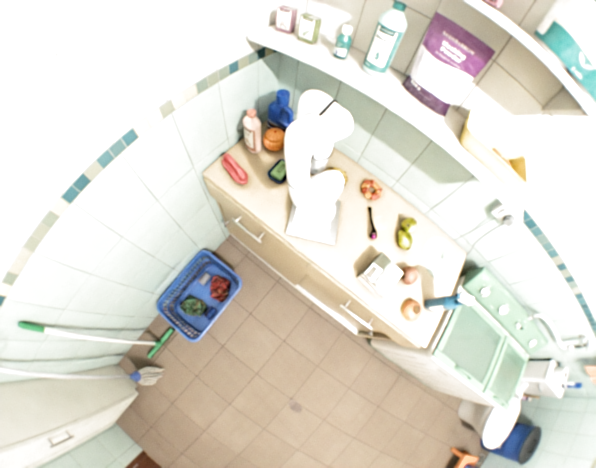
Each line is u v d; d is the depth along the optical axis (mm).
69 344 757
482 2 197
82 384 852
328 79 800
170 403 1304
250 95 886
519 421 1189
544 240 586
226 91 760
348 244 918
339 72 549
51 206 439
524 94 368
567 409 758
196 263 1500
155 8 335
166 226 1010
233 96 810
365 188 986
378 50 483
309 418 1369
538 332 772
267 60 798
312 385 1458
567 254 518
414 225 899
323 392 1445
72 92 325
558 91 277
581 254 459
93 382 947
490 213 731
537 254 646
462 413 1343
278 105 914
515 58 319
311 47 591
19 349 462
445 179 792
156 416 1250
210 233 1472
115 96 432
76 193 498
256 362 1484
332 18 574
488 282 862
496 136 500
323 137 492
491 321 891
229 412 1337
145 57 422
